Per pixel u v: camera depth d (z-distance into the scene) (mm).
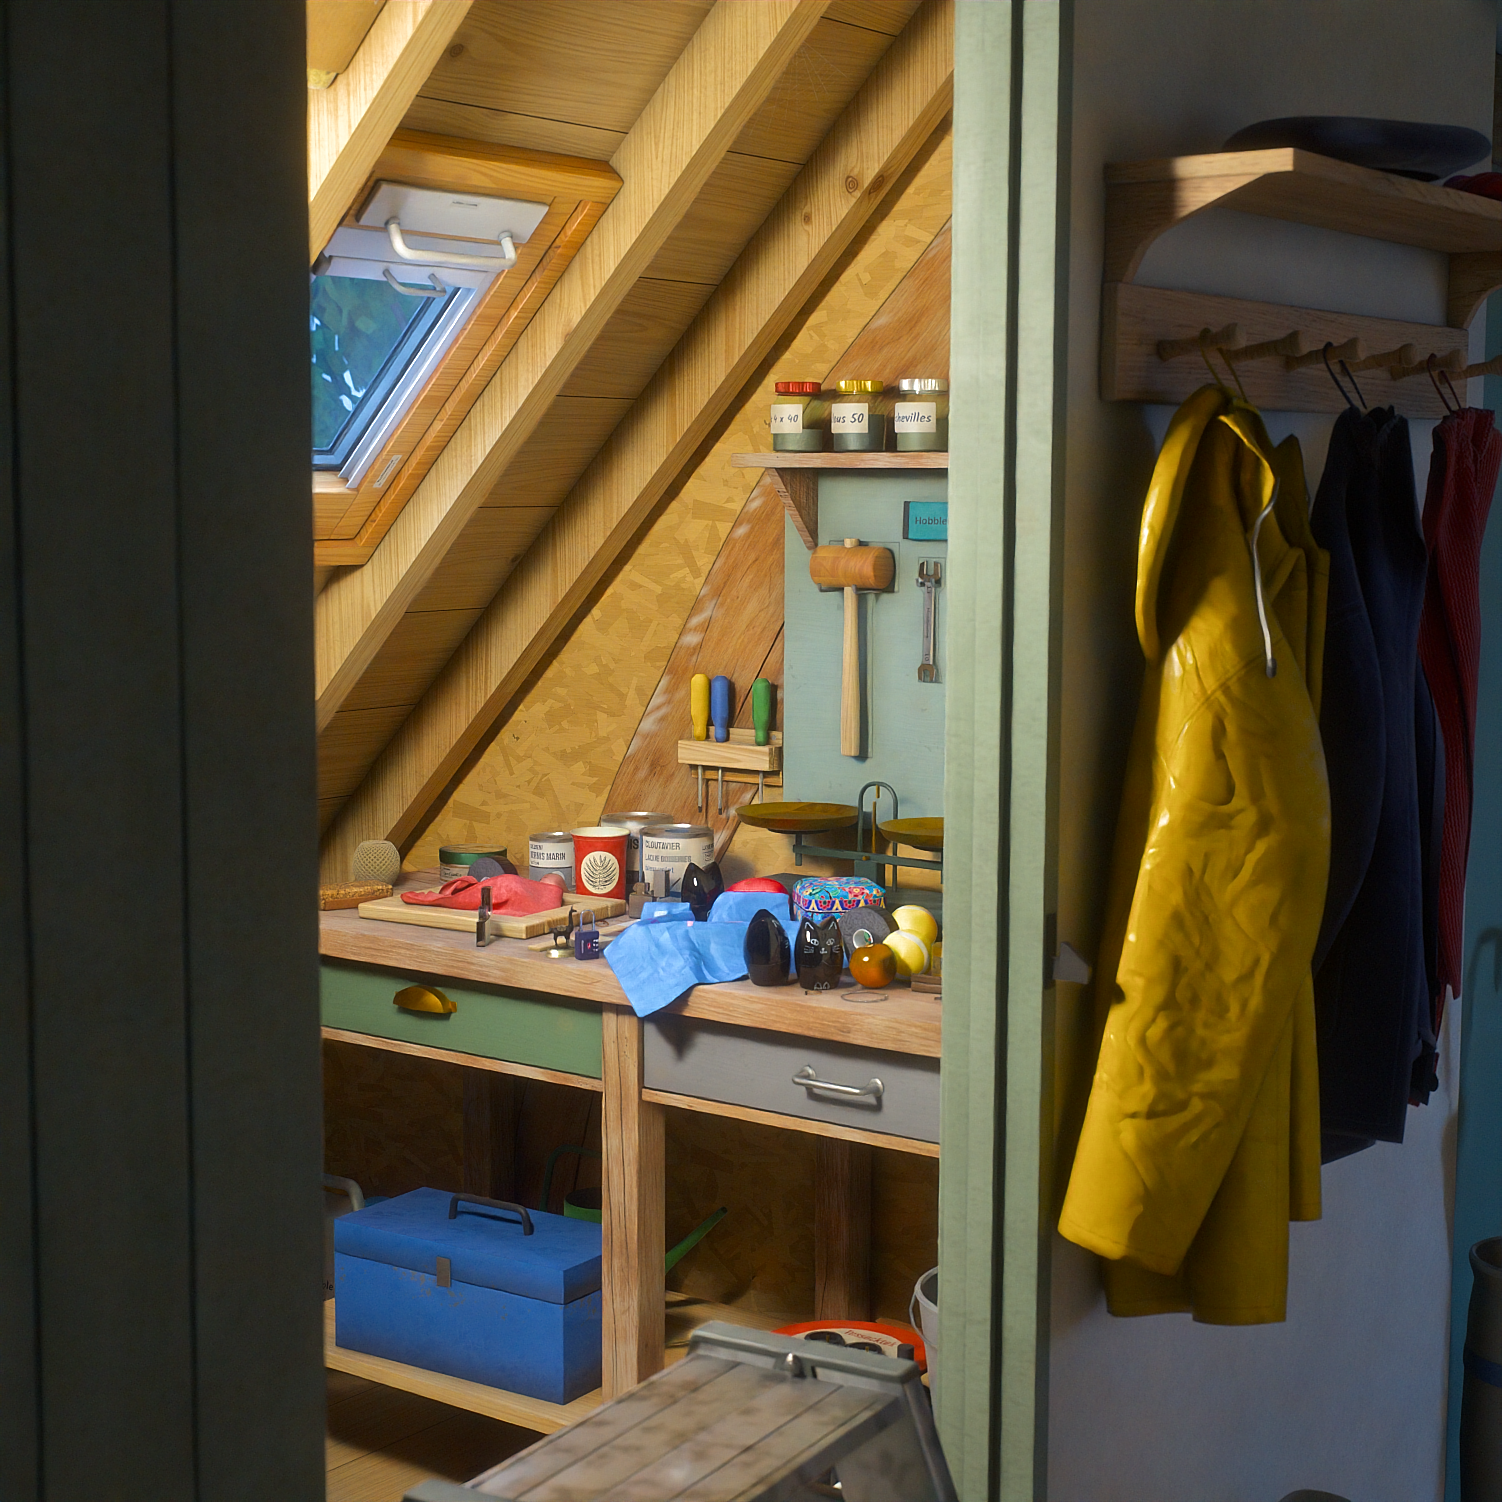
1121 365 2324
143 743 1351
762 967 3060
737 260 3554
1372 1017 2546
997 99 2260
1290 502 2351
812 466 3441
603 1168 3230
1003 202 2265
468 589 3816
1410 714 2579
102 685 1321
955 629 2344
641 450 3686
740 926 3173
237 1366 1450
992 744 2318
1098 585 2359
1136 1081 2300
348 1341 3615
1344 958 2556
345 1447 3821
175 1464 1406
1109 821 2409
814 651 3625
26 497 1265
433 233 3023
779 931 3059
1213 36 2476
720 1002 3056
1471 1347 3326
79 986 1318
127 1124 1356
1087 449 2325
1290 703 2306
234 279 1396
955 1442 2418
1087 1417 2454
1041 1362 2366
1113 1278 2418
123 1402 1366
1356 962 2551
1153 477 2286
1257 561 2300
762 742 3681
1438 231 2742
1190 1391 2640
